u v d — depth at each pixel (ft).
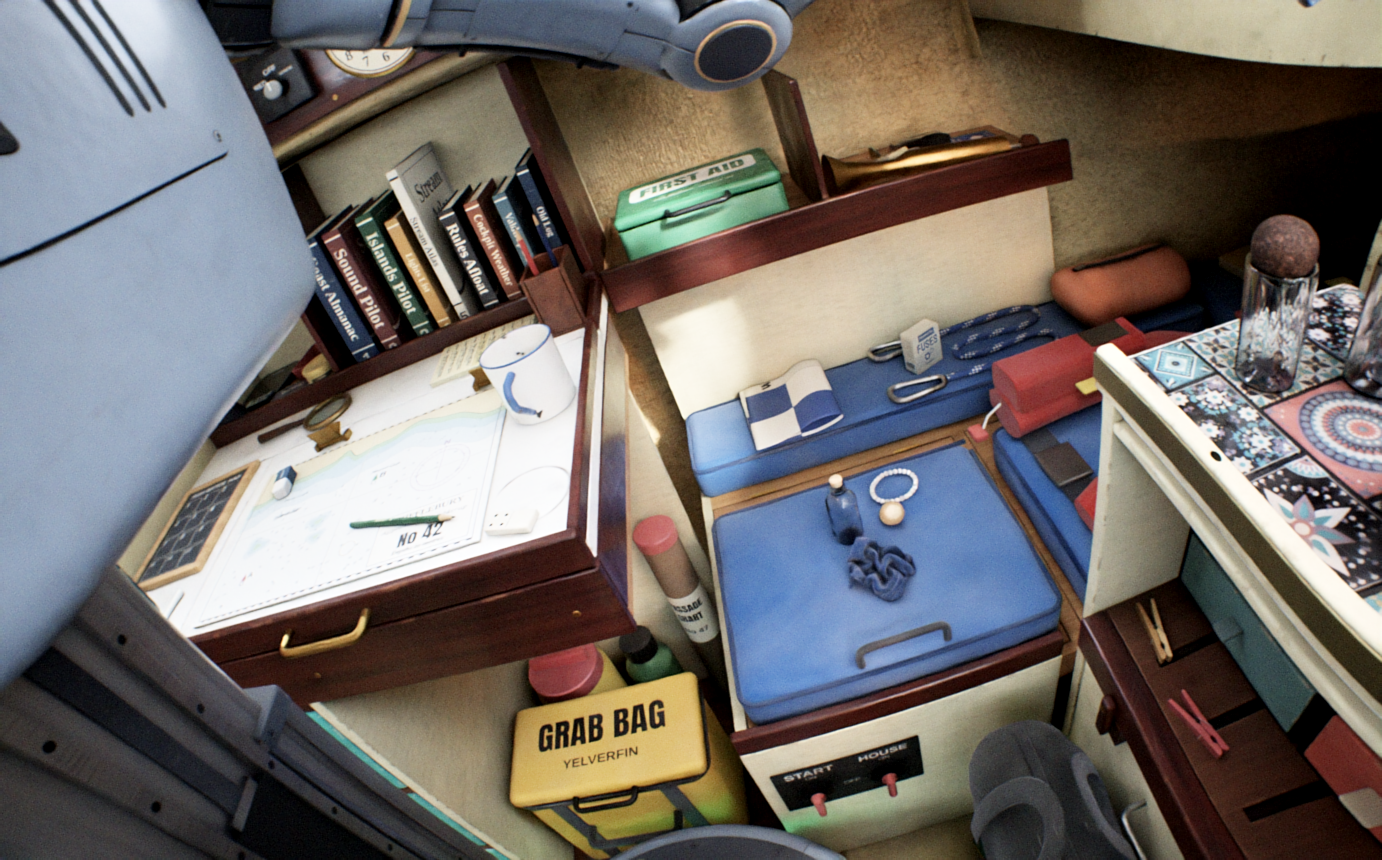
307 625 1.940
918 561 2.712
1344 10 1.319
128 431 0.426
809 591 2.779
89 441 0.389
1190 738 1.584
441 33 1.117
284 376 3.879
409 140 3.381
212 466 3.351
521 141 3.467
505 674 3.710
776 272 3.664
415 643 2.011
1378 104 3.278
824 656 2.522
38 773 0.712
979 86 3.746
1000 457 3.092
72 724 0.771
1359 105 3.299
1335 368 1.227
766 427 3.709
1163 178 3.738
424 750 2.710
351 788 1.303
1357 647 0.786
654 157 4.069
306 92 2.282
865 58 3.722
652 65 1.407
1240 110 3.462
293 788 1.127
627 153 4.057
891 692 2.418
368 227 2.994
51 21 0.404
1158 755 1.589
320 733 1.280
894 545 2.704
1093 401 2.920
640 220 3.234
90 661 0.827
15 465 0.334
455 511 2.168
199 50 0.597
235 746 1.029
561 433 2.355
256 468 3.049
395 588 1.868
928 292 3.795
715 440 3.781
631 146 4.035
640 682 3.705
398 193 2.920
